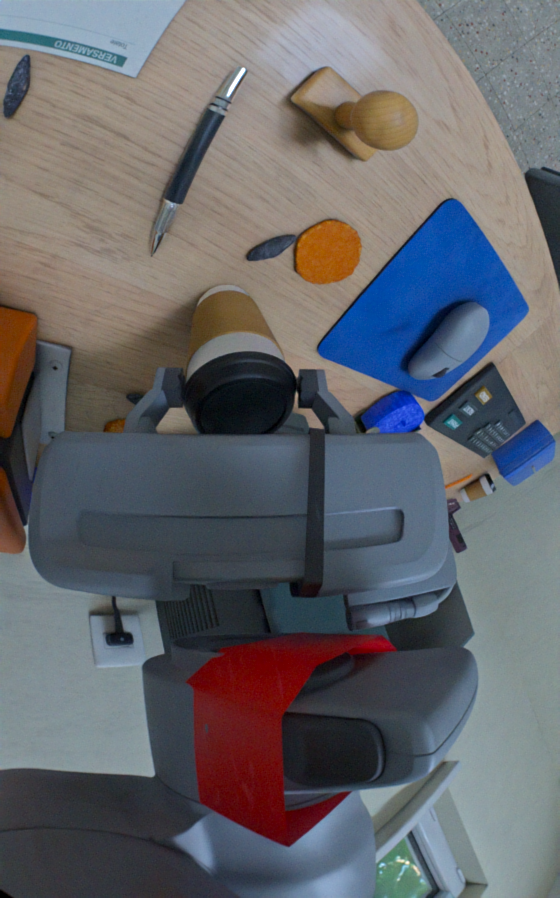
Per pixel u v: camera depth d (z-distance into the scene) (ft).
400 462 0.494
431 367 1.067
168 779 0.173
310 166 0.569
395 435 0.522
